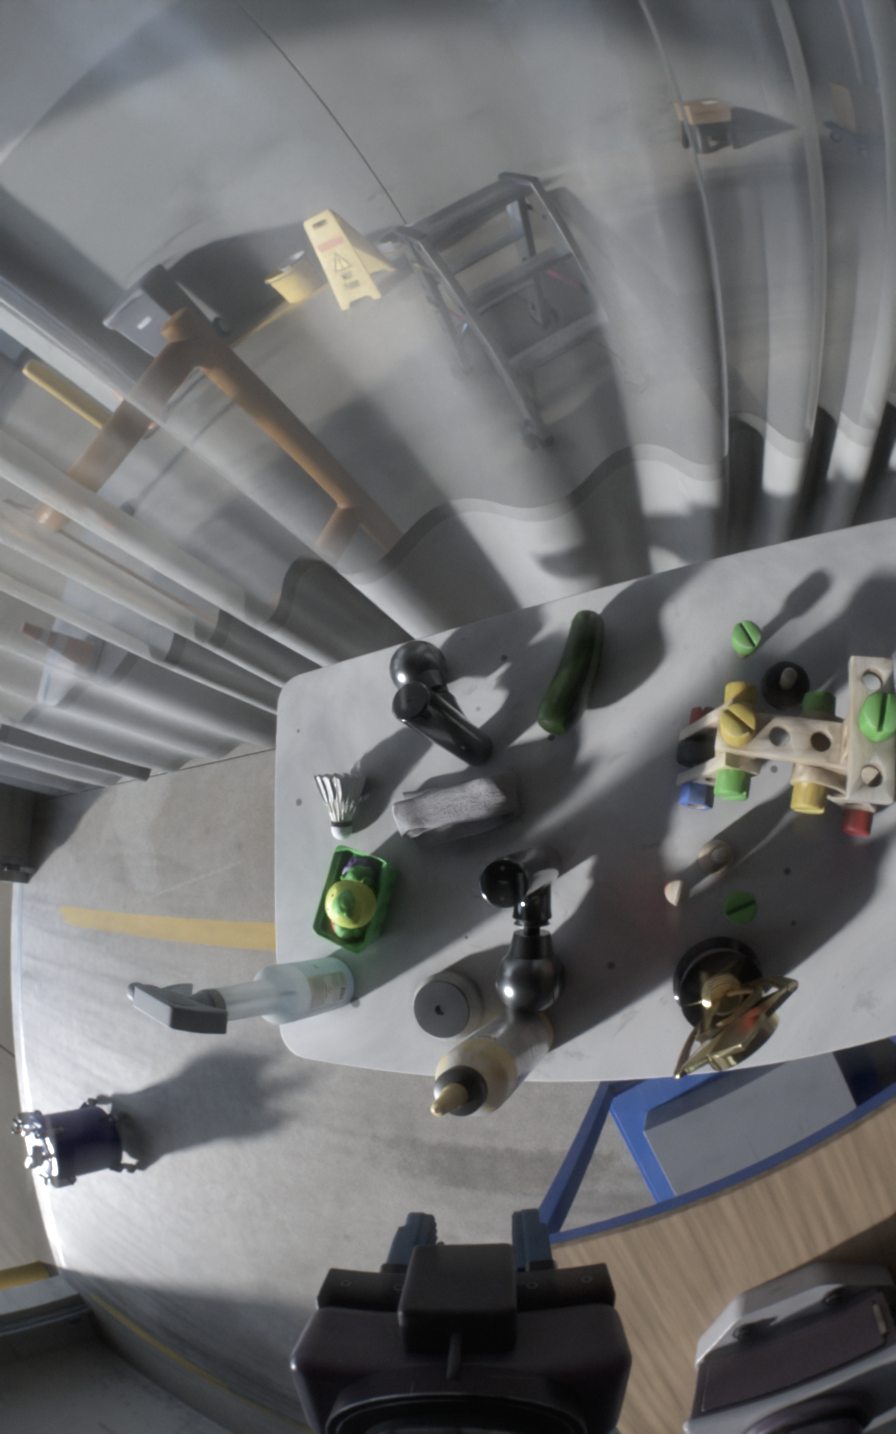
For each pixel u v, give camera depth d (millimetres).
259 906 1595
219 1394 881
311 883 658
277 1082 1364
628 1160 885
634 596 571
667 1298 280
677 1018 417
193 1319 1118
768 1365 130
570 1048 454
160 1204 1391
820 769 334
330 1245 1086
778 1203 284
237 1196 1275
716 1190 335
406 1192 1075
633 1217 364
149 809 2004
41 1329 1015
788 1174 295
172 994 408
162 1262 1285
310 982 520
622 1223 362
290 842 693
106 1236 1450
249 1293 1100
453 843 586
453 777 611
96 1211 1523
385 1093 1211
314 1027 590
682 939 441
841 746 318
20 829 2455
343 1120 1232
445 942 553
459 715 534
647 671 540
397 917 589
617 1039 436
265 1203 1226
